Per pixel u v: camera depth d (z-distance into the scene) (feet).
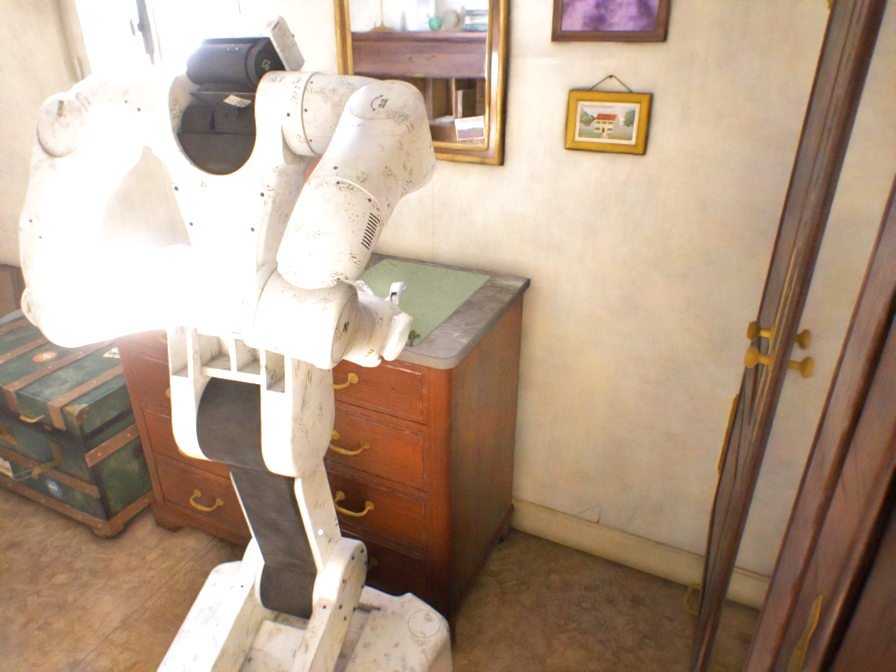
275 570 3.829
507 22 4.648
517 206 5.244
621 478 5.854
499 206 5.314
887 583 0.822
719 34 4.151
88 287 3.104
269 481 3.309
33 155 2.837
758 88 4.174
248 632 3.856
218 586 4.445
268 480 3.306
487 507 5.687
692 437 5.375
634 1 4.266
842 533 1.066
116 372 6.365
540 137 4.933
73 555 6.347
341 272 1.997
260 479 3.321
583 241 5.113
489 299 4.983
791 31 3.978
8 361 6.651
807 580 1.253
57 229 2.838
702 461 5.423
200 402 3.039
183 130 2.731
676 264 4.860
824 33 3.672
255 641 3.920
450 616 5.278
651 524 5.910
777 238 4.035
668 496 5.709
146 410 5.979
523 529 6.579
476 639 5.452
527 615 5.666
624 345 5.315
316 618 3.643
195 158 2.712
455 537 5.004
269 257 2.838
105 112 2.748
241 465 3.119
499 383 5.309
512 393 5.735
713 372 5.070
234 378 2.989
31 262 2.874
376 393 4.572
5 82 7.445
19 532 6.640
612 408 5.604
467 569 5.476
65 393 6.071
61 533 6.621
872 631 0.841
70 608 5.777
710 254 4.721
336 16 5.180
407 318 3.210
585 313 5.356
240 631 3.760
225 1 5.791
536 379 5.834
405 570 5.225
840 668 0.946
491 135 5.033
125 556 6.329
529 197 5.167
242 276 2.800
